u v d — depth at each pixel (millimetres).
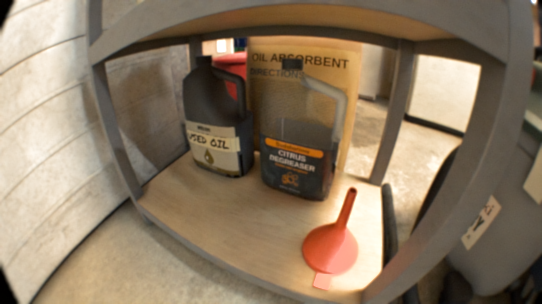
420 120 1145
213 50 830
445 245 105
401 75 320
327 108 489
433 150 827
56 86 204
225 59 651
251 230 353
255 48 512
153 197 407
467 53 105
